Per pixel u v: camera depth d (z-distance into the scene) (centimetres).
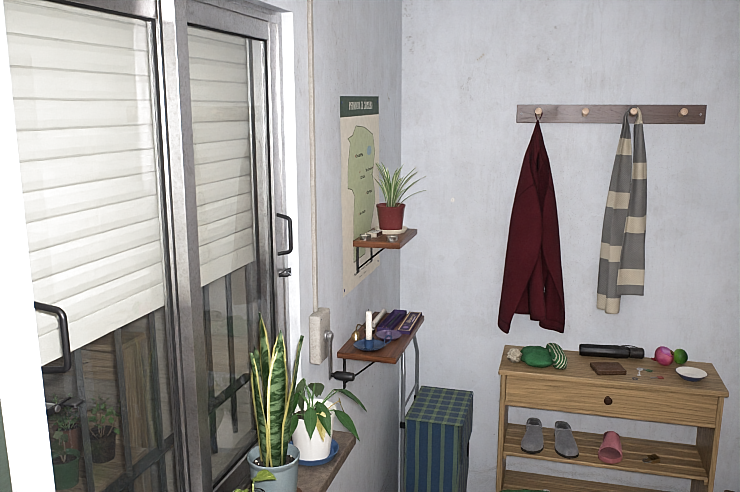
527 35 253.6
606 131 252.6
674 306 258.1
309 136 174.3
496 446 289.9
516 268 259.8
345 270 210.1
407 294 287.5
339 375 185.1
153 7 116.8
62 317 89.2
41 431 86.7
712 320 255.2
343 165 202.4
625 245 250.2
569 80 252.7
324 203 188.5
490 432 289.4
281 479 141.8
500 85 260.0
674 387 235.0
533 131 253.1
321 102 181.8
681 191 249.4
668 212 252.1
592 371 249.5
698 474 242.8
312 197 177.3
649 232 255.4
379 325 227.3
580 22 247.6
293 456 149.0
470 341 283.8
